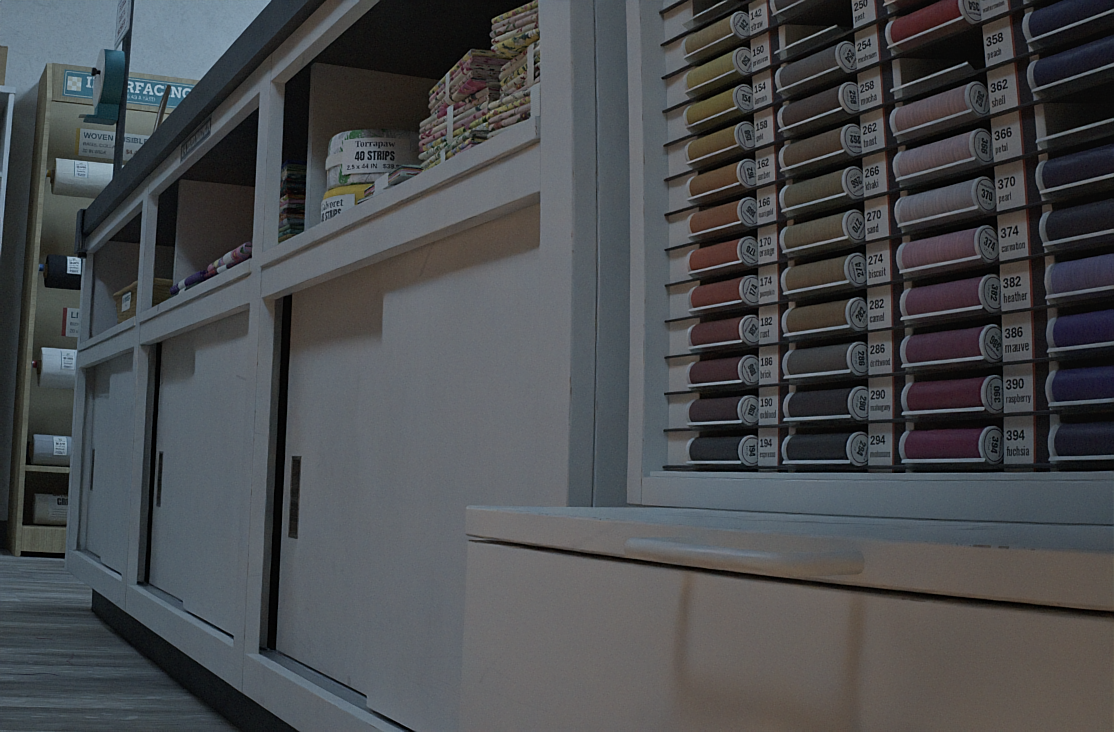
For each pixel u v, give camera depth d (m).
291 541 1.475
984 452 0.517
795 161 0.668
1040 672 0.317
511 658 0.627
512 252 0.962
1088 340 0.466
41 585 3.341
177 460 2.080
